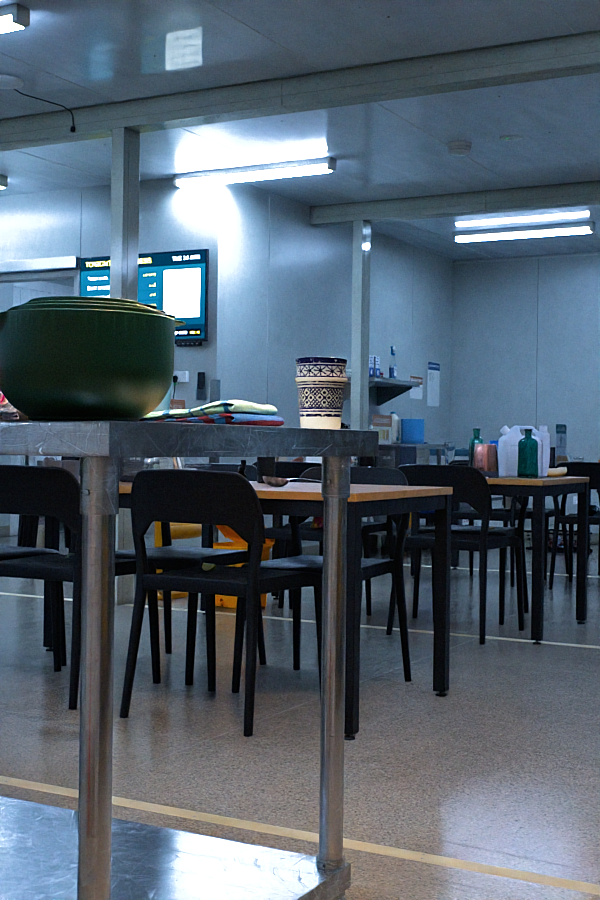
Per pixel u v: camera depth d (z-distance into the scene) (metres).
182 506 3.804
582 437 11.453
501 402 11.828
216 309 8.293
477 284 11.951
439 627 4.326
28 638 5.478
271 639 5.544
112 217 6.633
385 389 10.511
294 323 9.246
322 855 1.917
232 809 2.957
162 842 2.026
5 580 7.742
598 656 5.210
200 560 4.521
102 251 8.750
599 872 2.552
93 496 1.380
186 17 5.282
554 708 4.156
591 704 4.229
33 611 6.349
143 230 8.582
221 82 6.224
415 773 3.305
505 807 3.004
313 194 8.975
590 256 11.428
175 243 8.454
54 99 6.576
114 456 1.344
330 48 5.668
